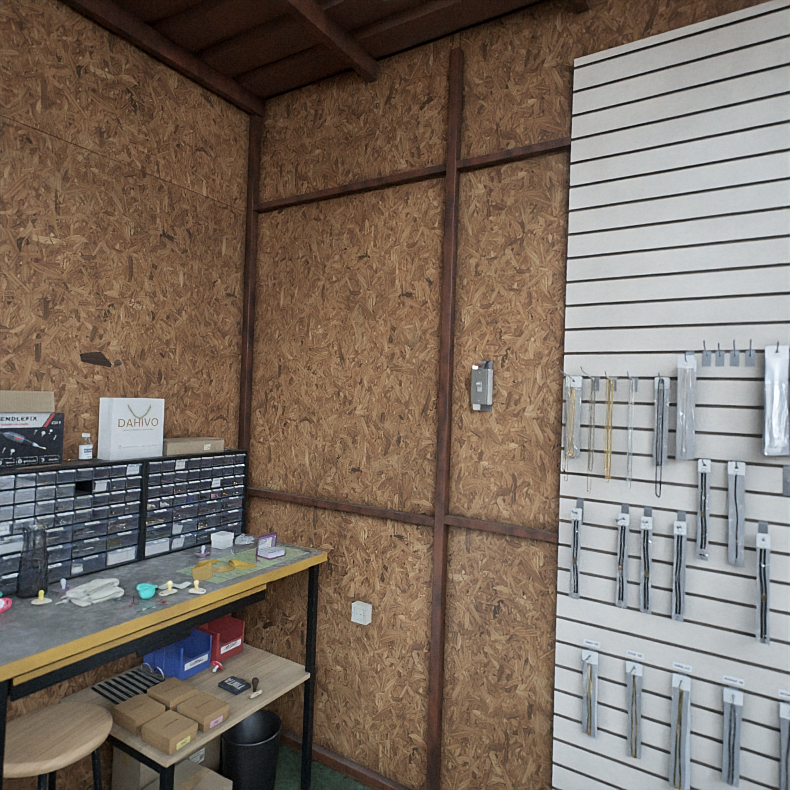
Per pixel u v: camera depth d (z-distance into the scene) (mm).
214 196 2510
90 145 2038
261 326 2652
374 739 2252
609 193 1789
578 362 1825
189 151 2394
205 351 2486
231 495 2439
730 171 1615
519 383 1970
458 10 2015
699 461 1614
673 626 1660
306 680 2237
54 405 1951
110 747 2160
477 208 2075
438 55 2181
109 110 2095
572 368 1835
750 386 1574
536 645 1914
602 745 1757
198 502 2285
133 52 2172
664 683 1669
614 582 1749
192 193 2411
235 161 2608
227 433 2603
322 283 2460
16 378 1849
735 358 1593
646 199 1742
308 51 2319
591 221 1816
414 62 2238
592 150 1821
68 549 1868
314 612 2240
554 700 1838
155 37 2184
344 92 2423
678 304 1675
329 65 2376
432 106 2189
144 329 2233
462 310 2096
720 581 1600
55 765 1477
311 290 2493
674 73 1700
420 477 2172
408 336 2218
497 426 2010
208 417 2508
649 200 1737
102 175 2077
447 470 2086
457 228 2109
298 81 2505
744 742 1562
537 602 1916
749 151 1592
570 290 1845
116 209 2125
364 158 2357
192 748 1755
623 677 1729
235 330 2629
